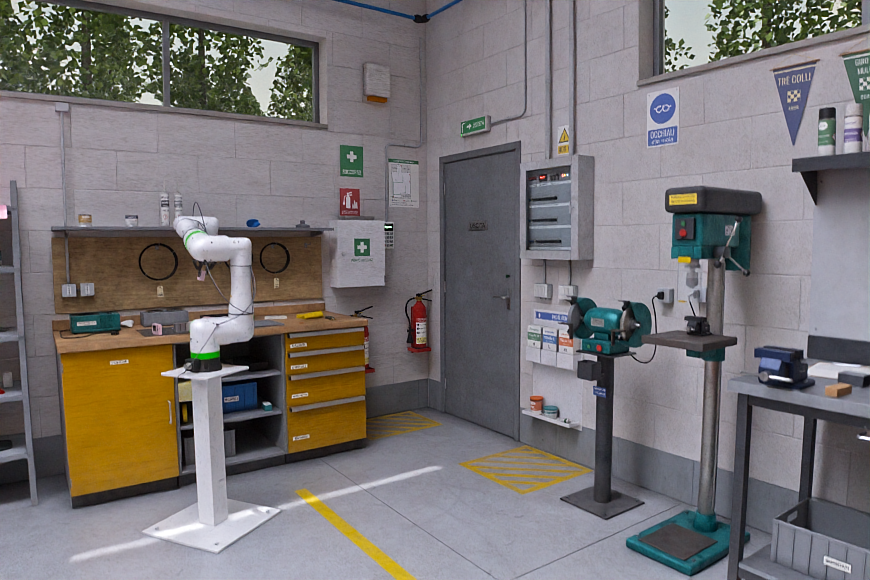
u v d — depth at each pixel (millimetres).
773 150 2715
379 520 3027
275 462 3781
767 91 2718
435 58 4841
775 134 2702
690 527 2808
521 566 2575
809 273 2615
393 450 4075
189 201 3947
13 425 3433
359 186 4672
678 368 3186
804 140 2599
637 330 2977
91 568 2524
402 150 4876
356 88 4602
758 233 2795
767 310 2779
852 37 2411
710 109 2956
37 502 3140
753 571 2149
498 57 4223
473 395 4661
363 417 4061
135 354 3210
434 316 5039
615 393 3538
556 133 3816
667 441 3261
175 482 3430
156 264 3838
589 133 3597
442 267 4887
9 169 3347
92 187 3607
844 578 1983
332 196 4545
